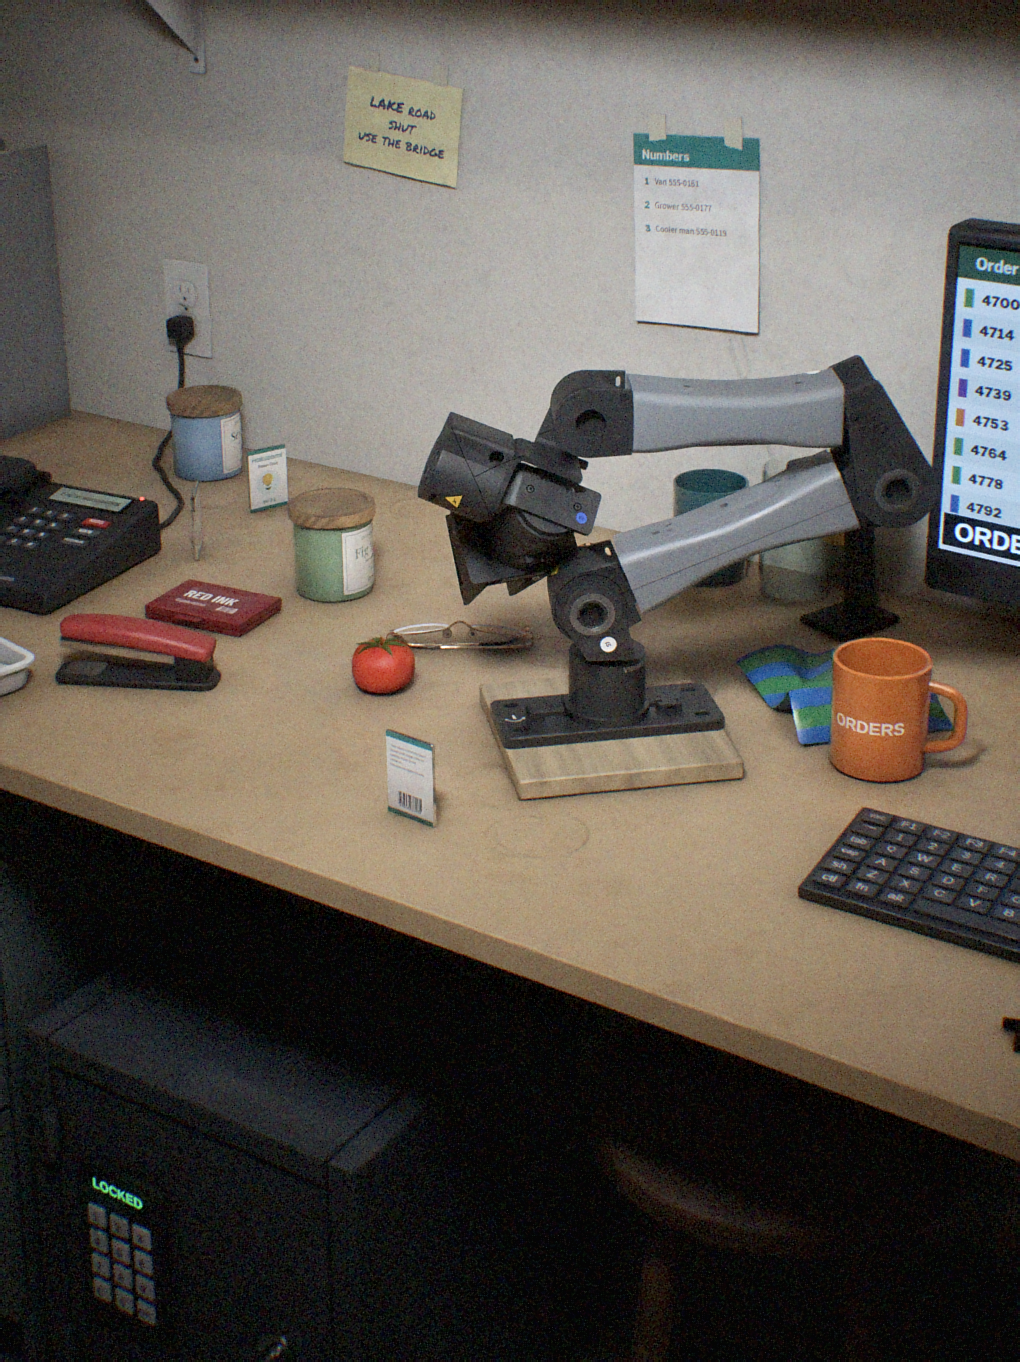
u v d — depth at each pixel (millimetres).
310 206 2352
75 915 2011
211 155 2412
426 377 2331
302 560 2058
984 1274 2236
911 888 1517
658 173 2085
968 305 1730
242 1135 1782
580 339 2200
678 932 1494
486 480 1663
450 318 2288
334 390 2412
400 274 2309
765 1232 1564
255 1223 1809
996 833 1623
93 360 2621
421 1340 1863
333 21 2259
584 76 2104
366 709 1837
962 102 1893
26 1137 2013
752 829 1631
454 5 2167
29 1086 1933
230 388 2423
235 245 2432
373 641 1868
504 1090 1910
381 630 1997
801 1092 1711
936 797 1677
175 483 2393
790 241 2029
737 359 2100
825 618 1993
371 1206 1749
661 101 2064
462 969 1989
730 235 2060
